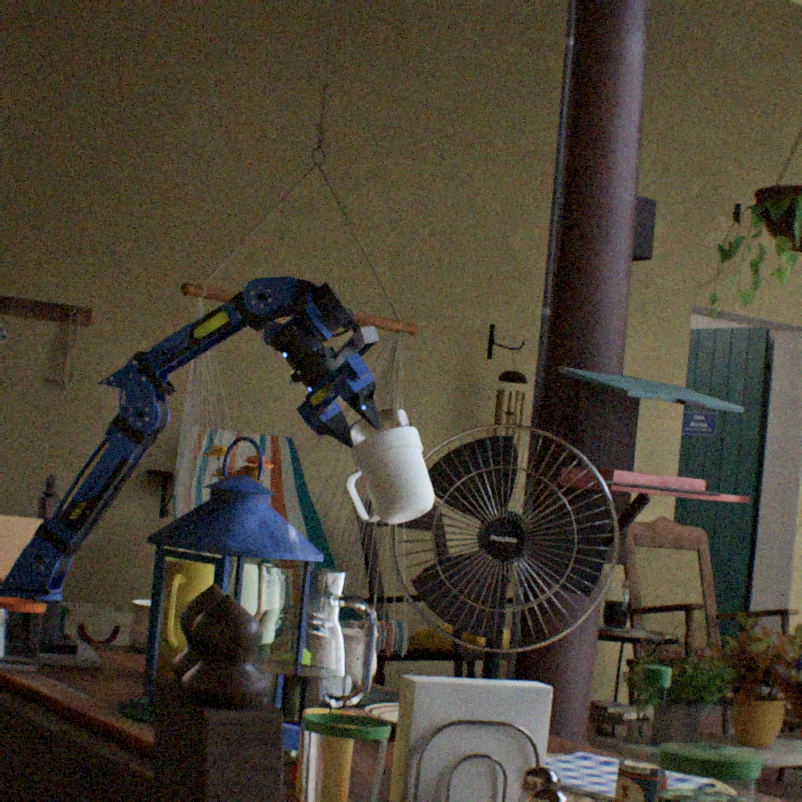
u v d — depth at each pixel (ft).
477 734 5.130
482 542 9.661
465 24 24.203
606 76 11.654
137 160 21.424
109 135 21.198
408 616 21.314
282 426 22.692
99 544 21.260
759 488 29.988
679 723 12.533
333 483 23.150
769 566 28.664
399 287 23.672
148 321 21.571
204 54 21.907
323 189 22.958
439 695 5.084
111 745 2.544
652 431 26.328
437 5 23.926
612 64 11.658
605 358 11.604
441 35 23.974
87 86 21.008
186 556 6.478
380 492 7.592
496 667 9.845
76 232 20.989
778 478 28.711
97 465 7.753
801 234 12.585
